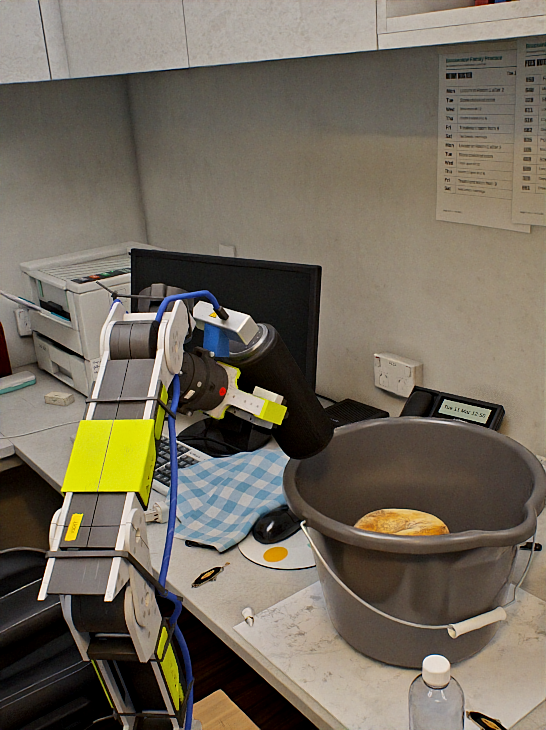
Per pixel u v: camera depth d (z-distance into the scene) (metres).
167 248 2.387
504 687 1.010
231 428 1.764
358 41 1.100
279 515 1.370
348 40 1.115
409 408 1.535
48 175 2.241
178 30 1.445
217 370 0.888
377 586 0.975
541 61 1.243
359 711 0.990
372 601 0.993
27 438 1.842
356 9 1.088
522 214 1.343
